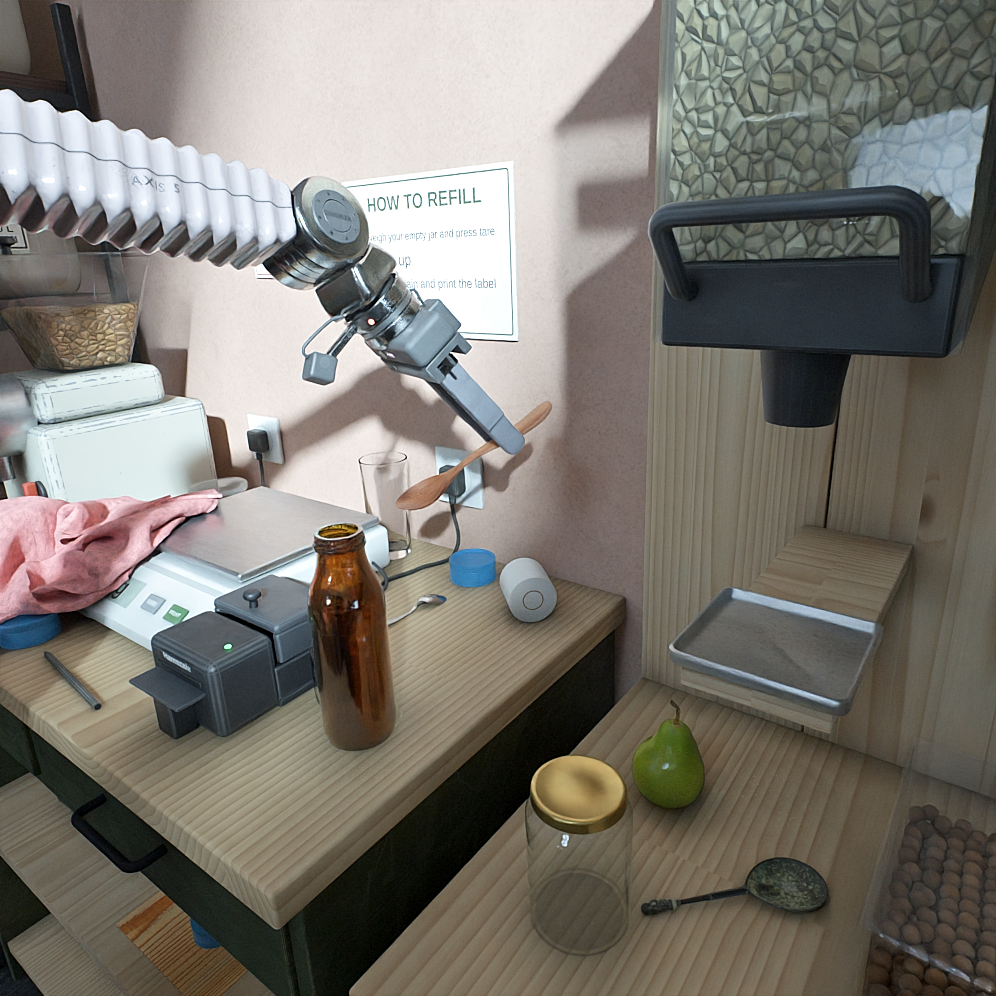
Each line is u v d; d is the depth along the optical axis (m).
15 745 0.918
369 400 1.118
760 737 0.804
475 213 0.897
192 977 0.963
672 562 0.847
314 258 0.594
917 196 0.316
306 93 1.019
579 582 0.967
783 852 0.653
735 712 0.848
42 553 0.949
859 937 0.573
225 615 0.764
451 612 0.899
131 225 0.500
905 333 0.377
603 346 0.848
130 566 0.887
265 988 0.945
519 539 1.011
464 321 0.955
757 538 0.776
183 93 1.181
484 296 0.924
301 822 0.575
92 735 0.692
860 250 0.385
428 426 1.056
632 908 0.604
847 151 0.376
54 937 1.392
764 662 0.495
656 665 0.902
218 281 1.266
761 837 0.670
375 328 0.646
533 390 0.925
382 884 0.634
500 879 0.636
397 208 0.970
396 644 0.830
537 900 0.614
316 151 1.038
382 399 1.099
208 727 0.674
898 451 0.670
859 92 0.366
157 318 1.420
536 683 0.769
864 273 0.381
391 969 0.561
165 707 0.664
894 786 0.726
